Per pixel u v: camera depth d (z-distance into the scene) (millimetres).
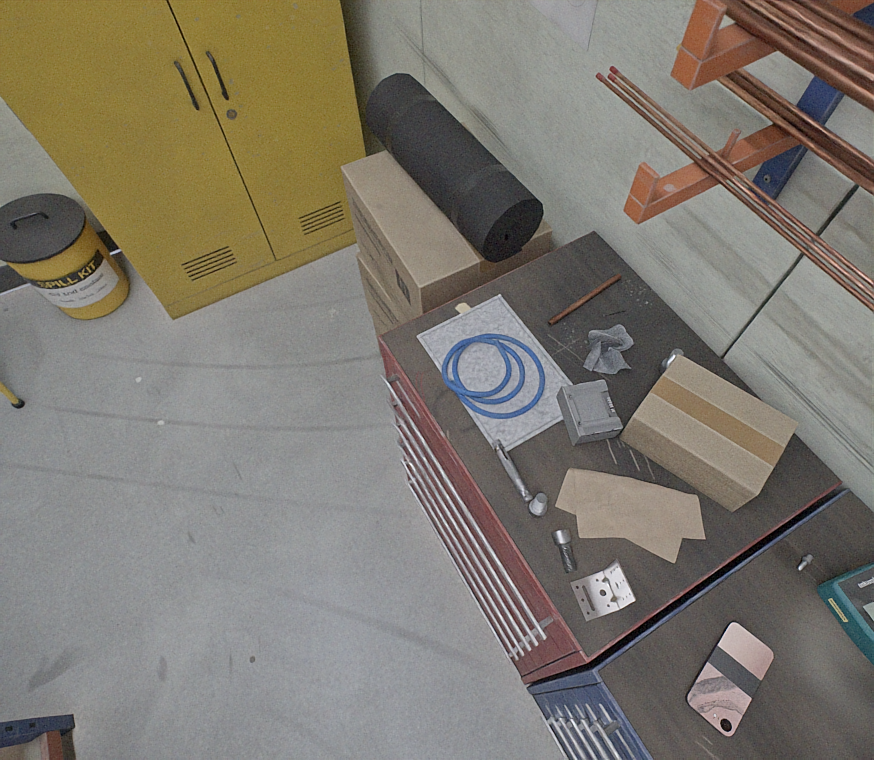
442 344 1171
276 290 2424
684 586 948
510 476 1023
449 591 1842
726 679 877
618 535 983
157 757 1642
